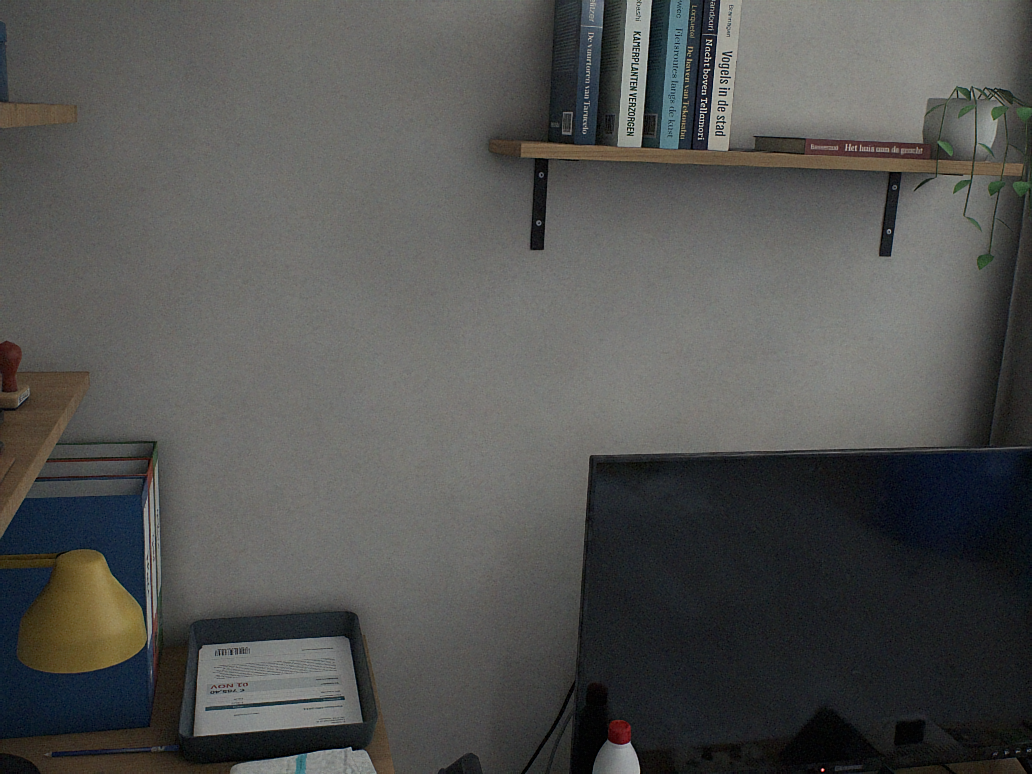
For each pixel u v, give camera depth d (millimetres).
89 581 1085
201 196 1511
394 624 1729
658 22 1468
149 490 1445
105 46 1439
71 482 1398
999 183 1507
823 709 1686
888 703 1711
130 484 1415
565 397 1704
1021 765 1872
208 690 1503
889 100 1708
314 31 1493
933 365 1840
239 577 1653
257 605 1670
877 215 1751
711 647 1613
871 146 1528
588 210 1640
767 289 1738
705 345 1737
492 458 1700
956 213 1782
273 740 1353
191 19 1455
